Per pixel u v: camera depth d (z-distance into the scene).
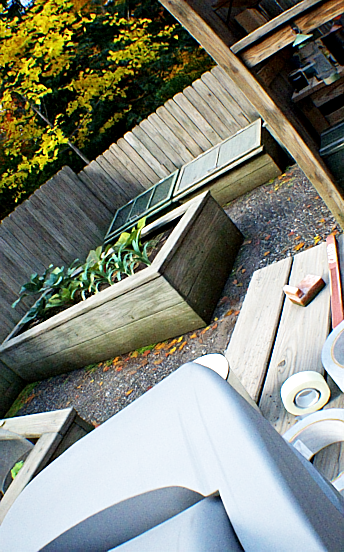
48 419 1.796
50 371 3.760
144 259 2.835
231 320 2.505
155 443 0.087
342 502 0.092
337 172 1.827
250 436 0.071
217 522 0.057
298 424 0.412
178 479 0.072
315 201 3.031
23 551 0.080
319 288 0.653
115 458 0.092
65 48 15.538
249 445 0.068
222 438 0.074
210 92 4.449
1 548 0.086
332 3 1.265
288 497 0.055
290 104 2.183
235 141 4.426
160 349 2.818
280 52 2.591
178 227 2.941
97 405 2.768
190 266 2.737
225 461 0.069
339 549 0.050
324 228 2.608
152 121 4.928
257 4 2.637
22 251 4.755
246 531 0.054
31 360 3.759
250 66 1.569
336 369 0.438
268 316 0.704
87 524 0.079
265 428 0.082
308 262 0.752
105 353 3.232
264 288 0.789
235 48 1.513
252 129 4.310
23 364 3.877
